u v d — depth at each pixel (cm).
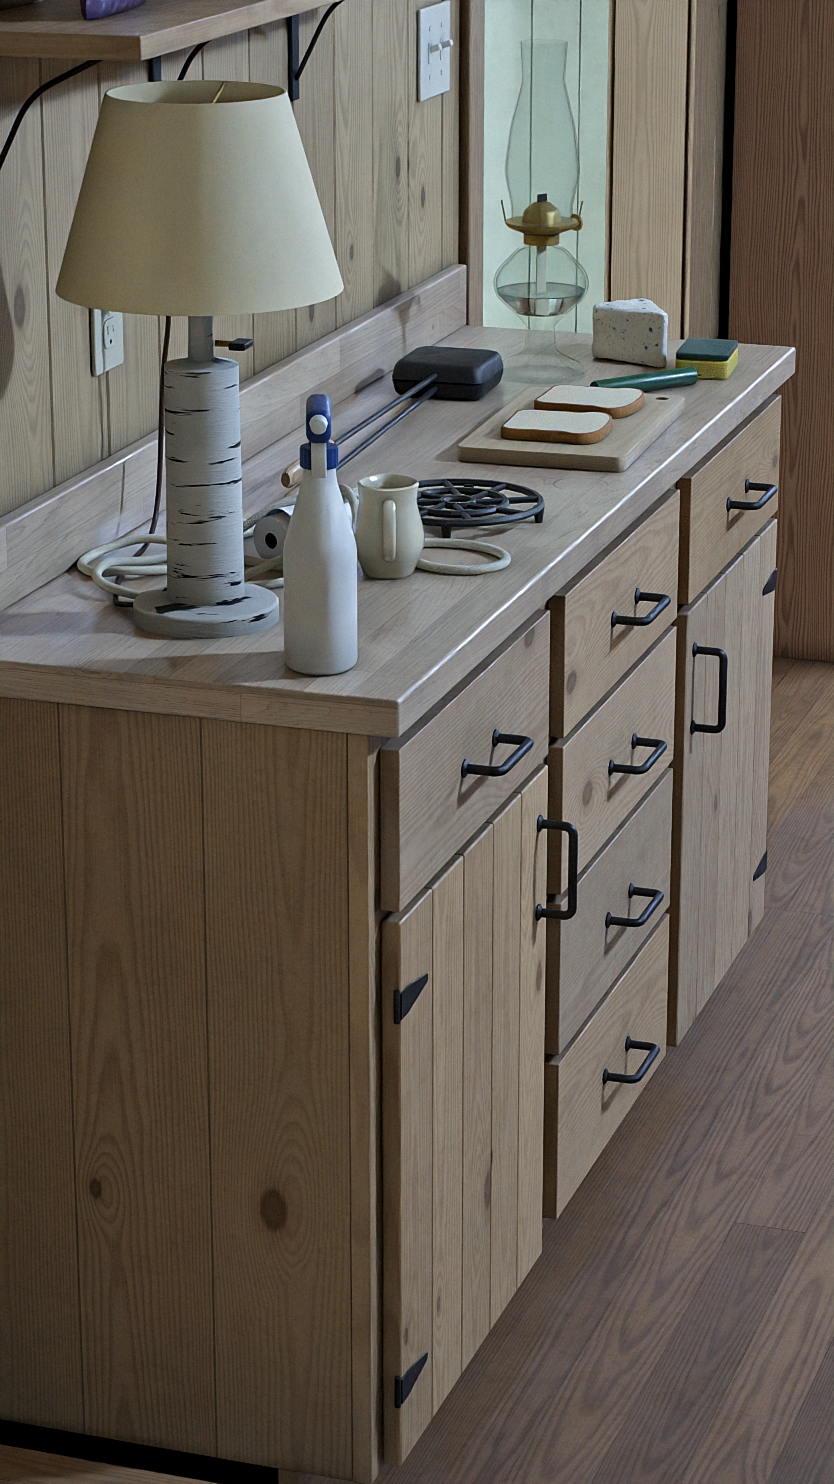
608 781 367.9
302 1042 306.0
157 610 311.9
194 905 305.3
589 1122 375.2
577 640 349.9
